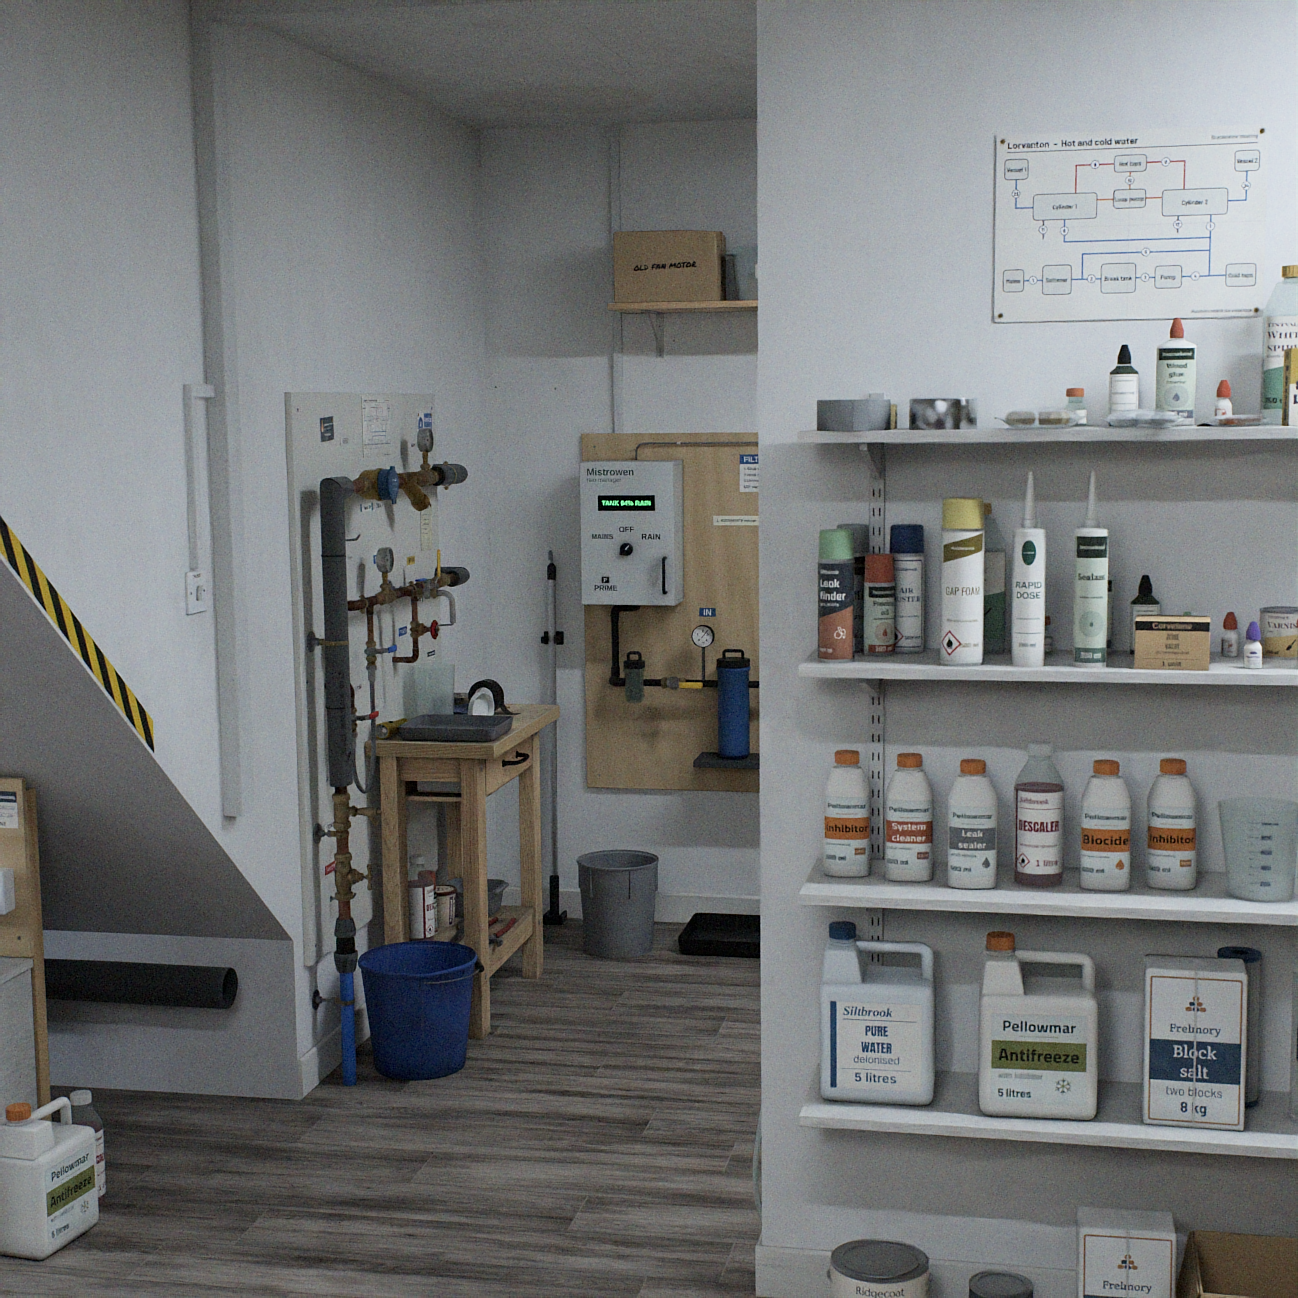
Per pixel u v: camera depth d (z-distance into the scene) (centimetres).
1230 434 289.6
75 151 343.0
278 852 437.0
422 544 527.9
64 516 340.6
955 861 313.0
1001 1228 339.6
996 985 312.3
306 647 447.2
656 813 597.3
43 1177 366.1
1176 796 309.5
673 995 527.1
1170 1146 304.7
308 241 449.5
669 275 551.5
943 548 303.8
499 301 587.0
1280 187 309.4
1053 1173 336.5
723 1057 476.9
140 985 436.6
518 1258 366.3
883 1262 328.3
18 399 325.2
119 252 359.4
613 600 573.4
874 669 304.5
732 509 579.2
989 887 312.8
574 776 601.0
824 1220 345.8
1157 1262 315.3
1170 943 327.6
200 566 391.1
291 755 443.6
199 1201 394.5
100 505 353.4
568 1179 403.1
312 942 453.6
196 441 388.6
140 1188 401.6
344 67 470.9
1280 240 310.3
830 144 322.3
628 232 551.8
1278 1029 325.9
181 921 444.5
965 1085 329.2
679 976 544.5
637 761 594.7
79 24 344.1
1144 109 311.9
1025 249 317.9
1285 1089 326.9
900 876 318.3
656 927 595.7
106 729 367.9
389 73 482.6
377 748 484.9
